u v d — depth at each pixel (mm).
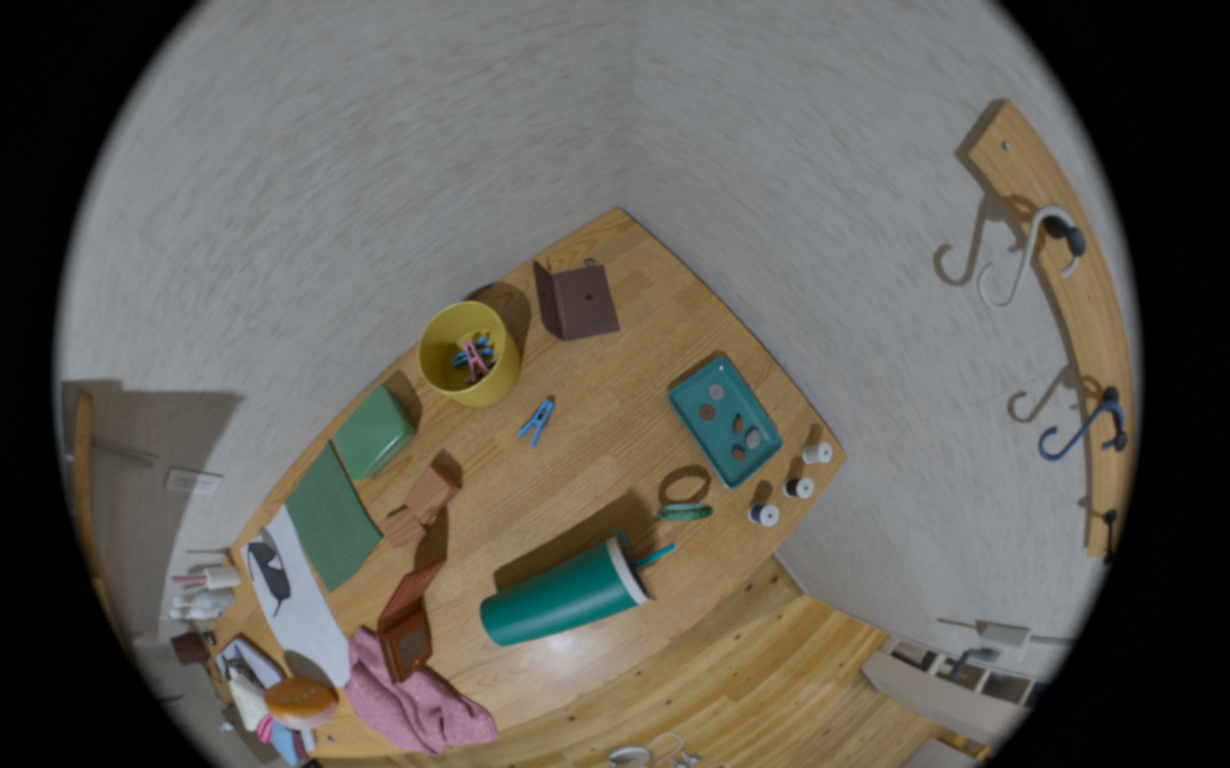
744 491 396
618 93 319
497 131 278
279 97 88
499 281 495
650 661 973
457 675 311
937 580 277
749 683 897
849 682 802
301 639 291
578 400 437
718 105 256
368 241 276
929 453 258
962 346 169
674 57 239
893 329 249
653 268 499
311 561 347
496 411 434
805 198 258
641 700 904
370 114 168
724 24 164
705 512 329
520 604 295
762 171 280
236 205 121
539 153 342
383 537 376
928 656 569
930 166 117
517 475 408
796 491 360
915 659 571
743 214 350
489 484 404
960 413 195
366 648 302
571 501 398
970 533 198
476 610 349
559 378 447
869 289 254
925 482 277
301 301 254
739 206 346
